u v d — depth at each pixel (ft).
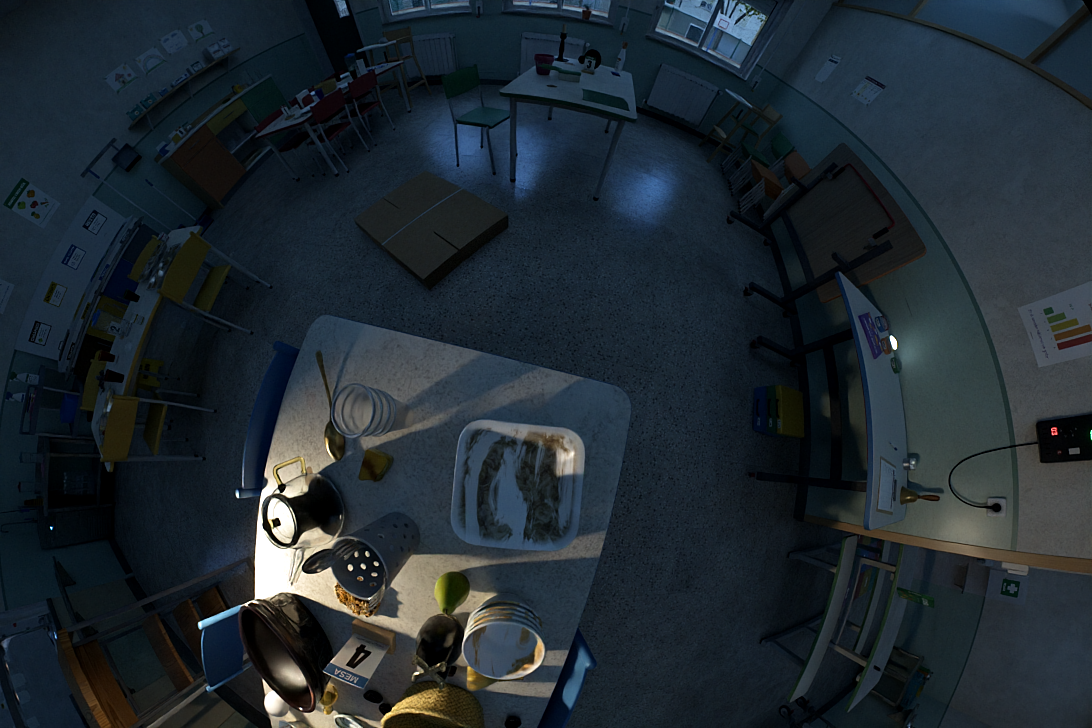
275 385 1.259
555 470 1.190
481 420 1.116
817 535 3.180
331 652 0.807
